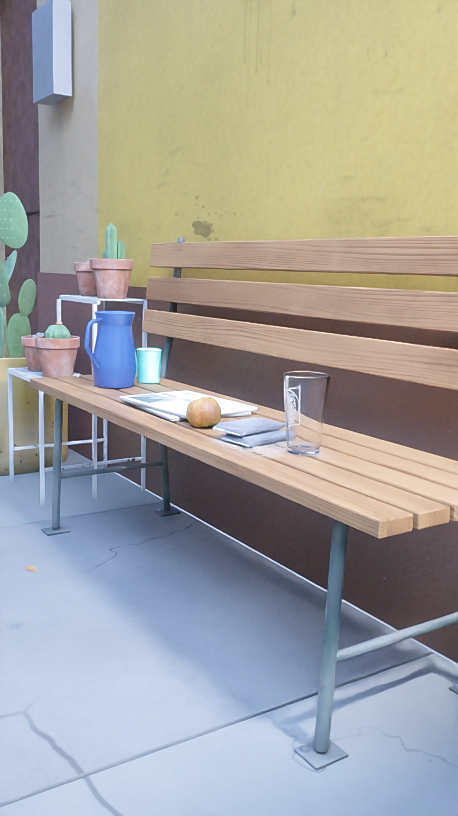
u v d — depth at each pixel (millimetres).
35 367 2646
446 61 1497
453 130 1494
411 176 1593
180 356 2470
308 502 1200
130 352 2146
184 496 2513
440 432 1575
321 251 1748
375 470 1339
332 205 1806
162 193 2496
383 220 1670
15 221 2755
